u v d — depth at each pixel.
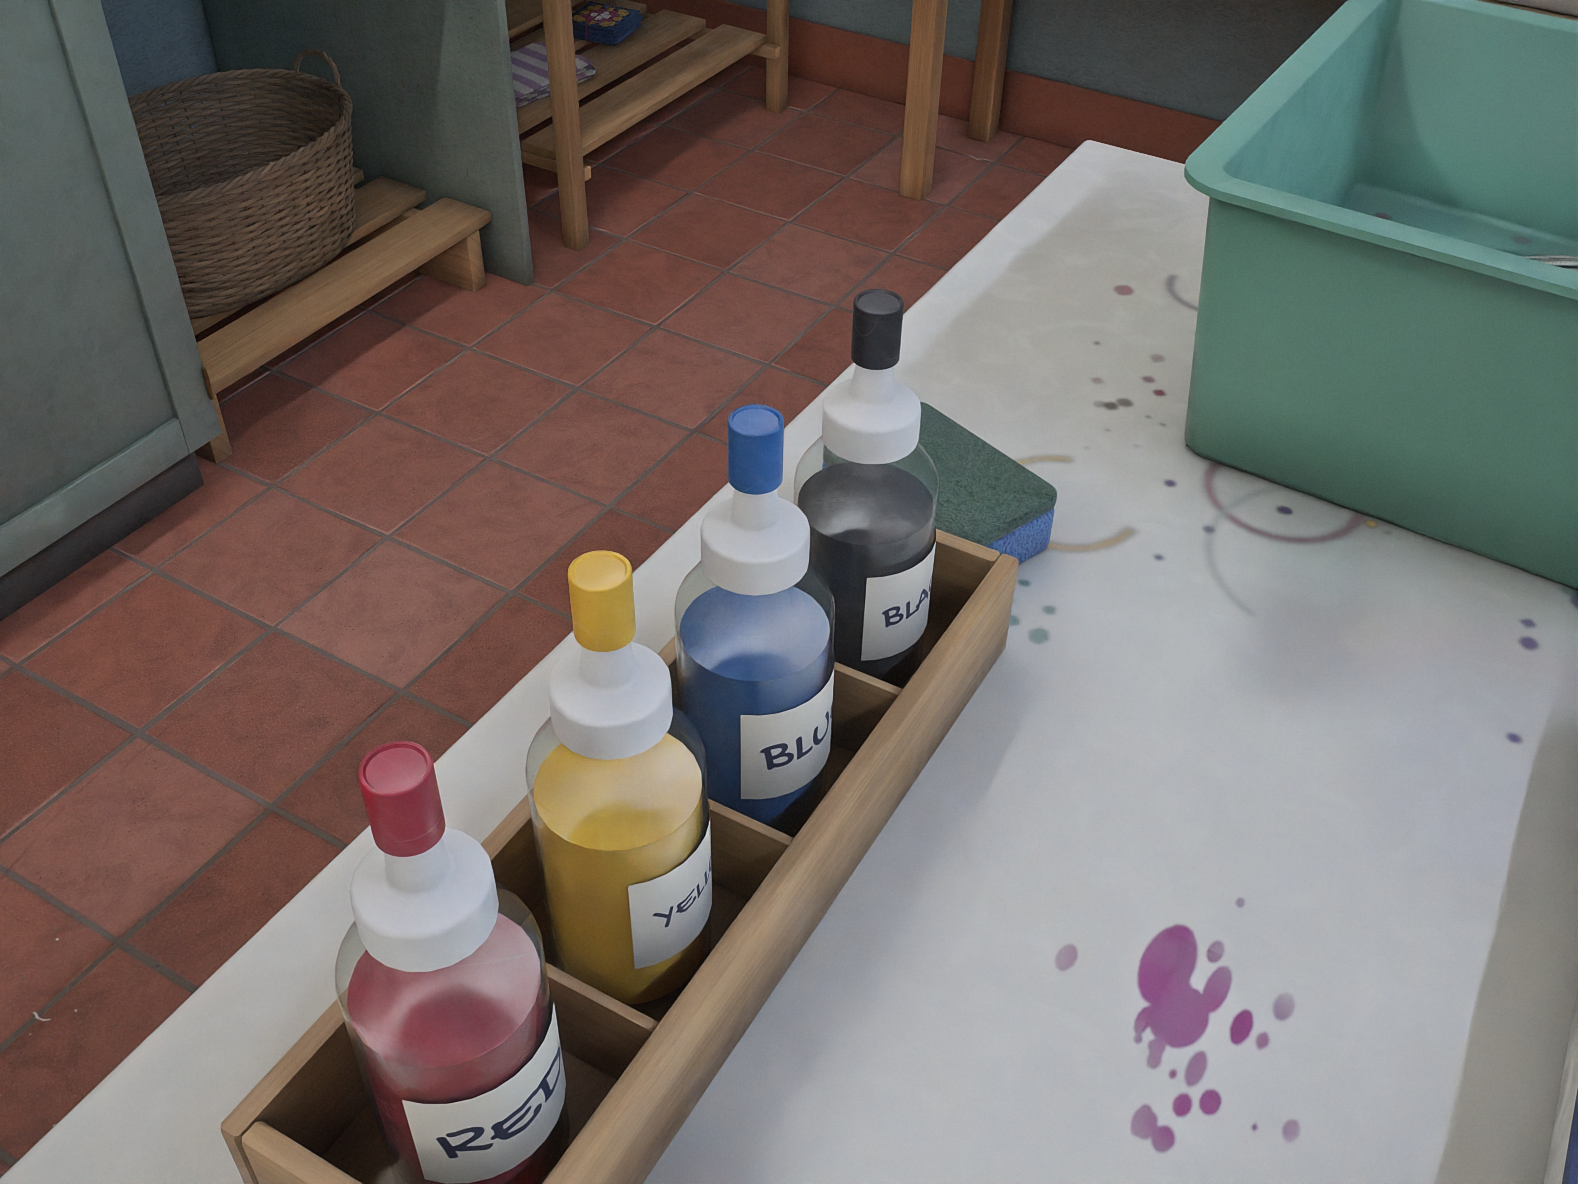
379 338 2.326
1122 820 0.567
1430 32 0.810
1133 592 0.665
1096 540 0.692
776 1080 0.482
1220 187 0.633
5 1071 1.379
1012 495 0.663
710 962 0.456
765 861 0.508
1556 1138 0.464
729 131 2.911
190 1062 0.483
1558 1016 0.506
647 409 2.198
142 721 1.712
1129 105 2.772
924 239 2.600
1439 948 0.526
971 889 0.541
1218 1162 0.465
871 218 2.656
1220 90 2.678
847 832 0.519
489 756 0.584
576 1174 0.405
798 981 0.510
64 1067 1.383
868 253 2.561
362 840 0.552
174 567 1.911
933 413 0.710
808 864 0.492
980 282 0.866
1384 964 0.521
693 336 2.352
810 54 3.058
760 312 2.410
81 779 1.646
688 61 2.776
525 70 2.670
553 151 2.485
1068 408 0.772
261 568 1.914
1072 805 0.572
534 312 2.394
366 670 1.781
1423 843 0.561
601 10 2.875
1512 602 0.665
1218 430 0.722
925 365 0.799
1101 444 0.749
